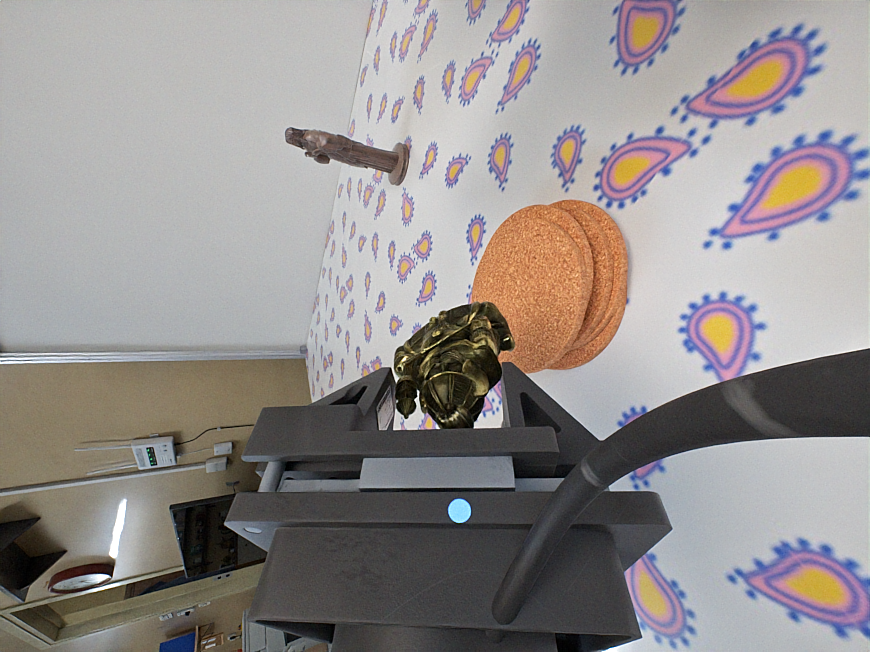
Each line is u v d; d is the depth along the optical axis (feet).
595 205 0.695
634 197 0.652
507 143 0.964
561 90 0.805
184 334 3.058
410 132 1.513
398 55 1.643
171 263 2.603
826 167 0.438
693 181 0.568
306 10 1.913
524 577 0.216
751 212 0.502
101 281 2.522
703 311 0.553
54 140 1.927
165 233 2.448
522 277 0.739
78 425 4.085
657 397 0.611
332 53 2.078
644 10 0.641
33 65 1.715
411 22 1.524
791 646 0.457
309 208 2.670
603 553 0.249
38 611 7.595
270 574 0.264
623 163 0.672
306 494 0.291
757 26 0.499
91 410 3.998
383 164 1.525
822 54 0.442
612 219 0.664
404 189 1.557
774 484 0.476
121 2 1.674
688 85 0.576
